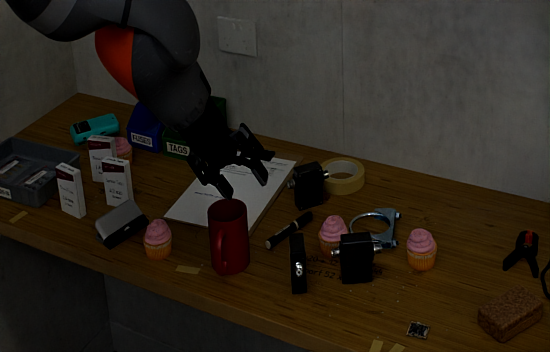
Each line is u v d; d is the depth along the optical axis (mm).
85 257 1721
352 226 1726
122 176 1817
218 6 2034
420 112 1838
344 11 1853
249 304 1537
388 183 1857
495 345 1395
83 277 2545
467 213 1734
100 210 1851
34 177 1956
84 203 1830
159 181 1939
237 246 1598
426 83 1806
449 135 1819
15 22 2150
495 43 1691
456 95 1778
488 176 1802
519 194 1777
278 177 1907
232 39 2034
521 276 1544
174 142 2008
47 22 1177
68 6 1170
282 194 1852
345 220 1746
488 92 1736
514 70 1689
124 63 1287
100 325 2655
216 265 1566
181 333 2528
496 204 1754
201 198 1855
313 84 1964
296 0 1910
